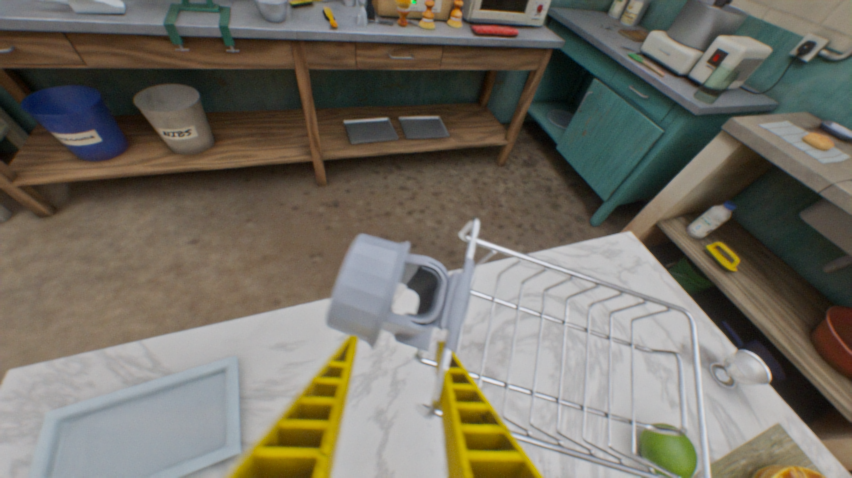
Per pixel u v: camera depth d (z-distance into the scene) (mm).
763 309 1374
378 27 1346
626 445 440
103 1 1064
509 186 2154
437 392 127
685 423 198
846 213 1086
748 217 1709
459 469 93
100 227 1488
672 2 1871
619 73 1680
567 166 2417
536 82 1801
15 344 1141
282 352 448
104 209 1553
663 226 1638
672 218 1685
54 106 1386
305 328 475
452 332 135
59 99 1391
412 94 2193
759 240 1682
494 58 1602
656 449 400
